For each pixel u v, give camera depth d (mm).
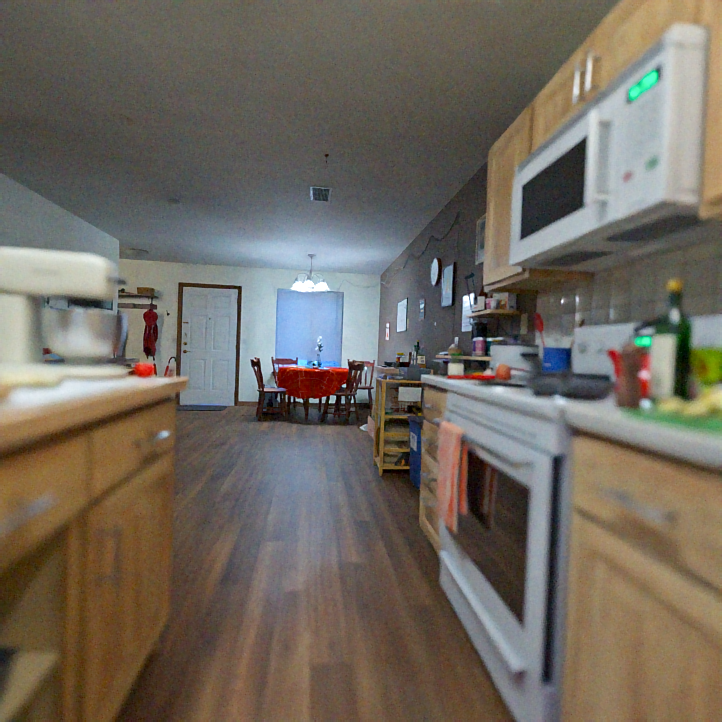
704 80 968
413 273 4979
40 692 805
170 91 2272
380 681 1263
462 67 1997
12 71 2152
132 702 1156
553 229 1402
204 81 2175
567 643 912
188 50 1951
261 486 3006
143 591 1112
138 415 1036
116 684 981
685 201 968
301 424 5570
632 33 1174
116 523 861
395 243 5236
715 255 1239
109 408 833
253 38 1860
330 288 7293
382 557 2029
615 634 775
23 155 3129
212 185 3574
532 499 1006
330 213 4187
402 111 2378
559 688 956
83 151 3026
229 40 1878
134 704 1150
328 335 7347
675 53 958
